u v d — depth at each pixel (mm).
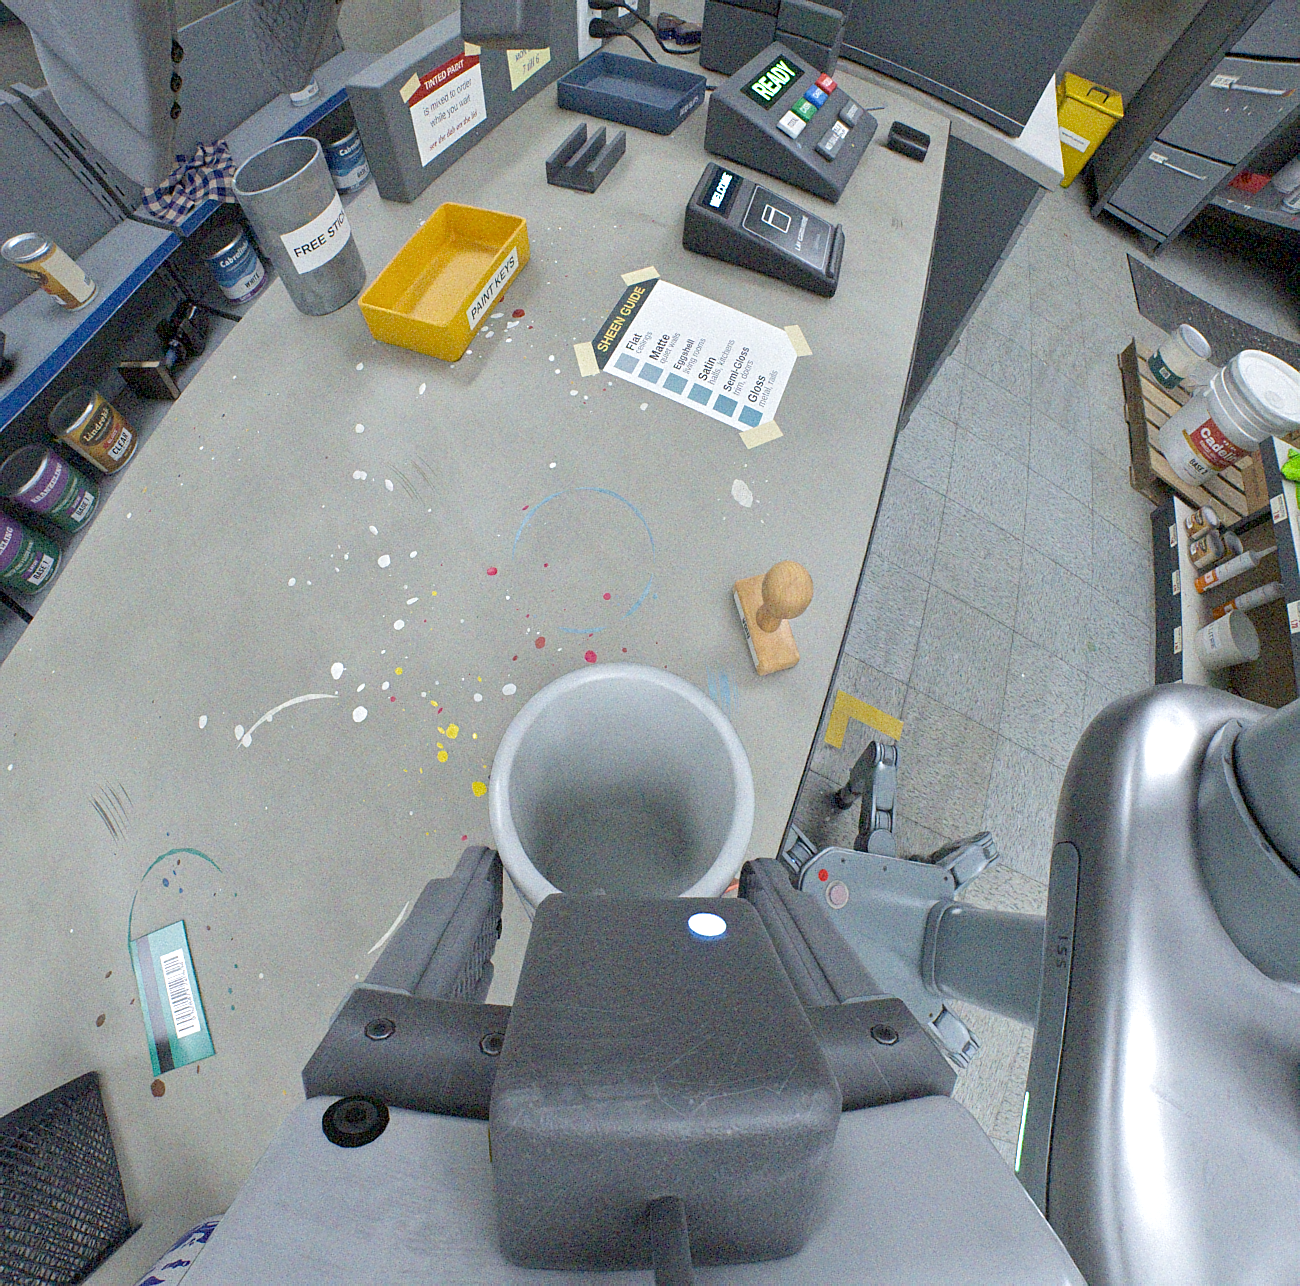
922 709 1322
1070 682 1371
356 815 318
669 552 384
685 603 373
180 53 119
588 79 594
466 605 364
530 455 404
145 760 315
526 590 370
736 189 462
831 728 1294
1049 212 2221
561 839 242
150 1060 256
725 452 414
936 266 992
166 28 113
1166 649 1373
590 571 377
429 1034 67
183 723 326
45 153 996
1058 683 1367
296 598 359
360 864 309
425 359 430
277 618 353
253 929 290
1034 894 1187
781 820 332
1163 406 1638
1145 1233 197
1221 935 234
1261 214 1964
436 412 413
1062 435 1667
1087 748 328
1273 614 1205
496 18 118
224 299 1487
